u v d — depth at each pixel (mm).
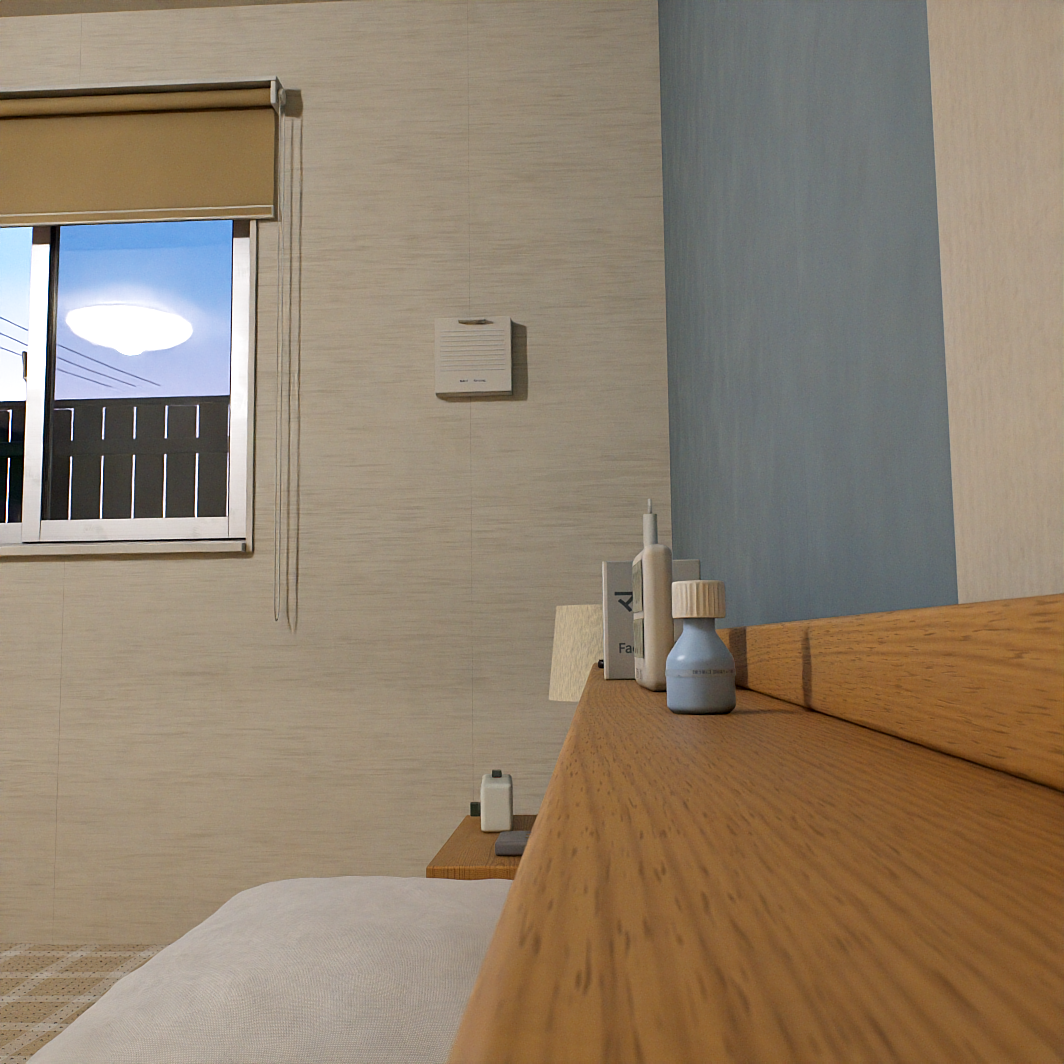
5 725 2461
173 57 2603
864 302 649
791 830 160
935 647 261
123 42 2615
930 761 247
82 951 1353
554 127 2530
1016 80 291
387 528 2456
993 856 140
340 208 2540
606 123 2523
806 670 426
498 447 2460
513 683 2404
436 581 2437
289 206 2548
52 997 1177
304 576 2456
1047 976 90
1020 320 291
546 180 2518
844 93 690
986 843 148
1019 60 288
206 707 2439
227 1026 829
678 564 792
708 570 1613
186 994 876
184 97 2534
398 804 2392
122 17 2622
